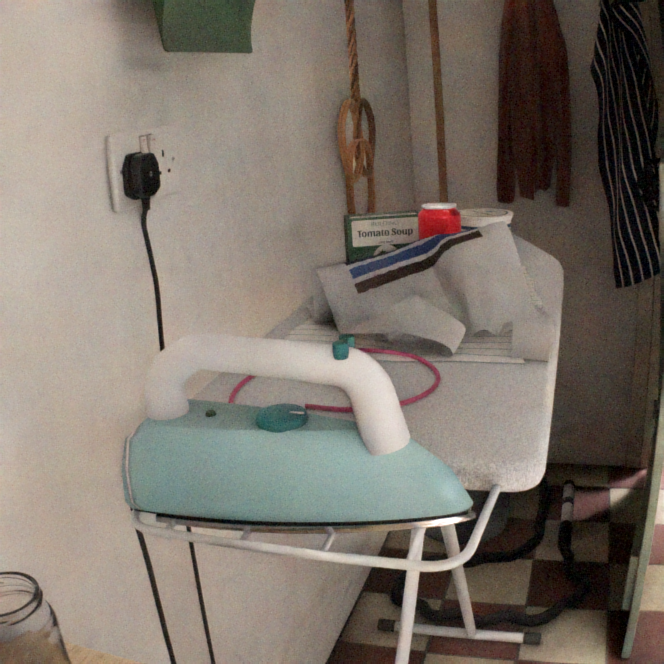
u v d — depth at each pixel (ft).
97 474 2.691
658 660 4.942
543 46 6.341
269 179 4.123
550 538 6.711
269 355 1.962
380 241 4.088
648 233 6.434
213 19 2.896
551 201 7.240
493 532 6.779
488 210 4.090
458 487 1.958
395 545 6.865
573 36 6.659
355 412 1.944
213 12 2.905
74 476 2.556
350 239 4.075
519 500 7.409
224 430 2.026
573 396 7.771
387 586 6.278
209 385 2.863
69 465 2.528
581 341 7.569
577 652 5.196
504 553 6.411
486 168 7.338
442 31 7.030
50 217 2.385
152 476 2.036
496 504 6.696
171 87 3.074
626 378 7.534
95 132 2.589
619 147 6.504
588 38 6.620
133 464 2.052
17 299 2.250
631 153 6.325
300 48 4.481
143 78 2.861
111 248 2.739
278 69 4.168
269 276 4.177
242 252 3.836
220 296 3.620
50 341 2.418
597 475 7.702
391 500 1.949
